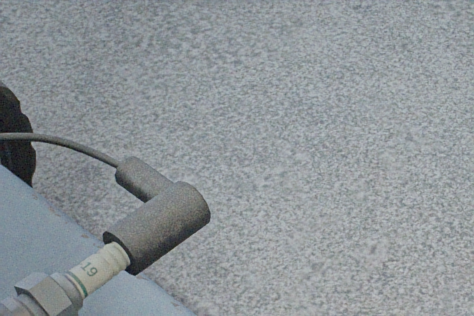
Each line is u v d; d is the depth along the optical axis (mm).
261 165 807
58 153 816
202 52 883
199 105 846
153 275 745
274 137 824
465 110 840
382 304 729
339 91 854
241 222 773
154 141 823
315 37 893
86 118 838
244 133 827
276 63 874
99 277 424
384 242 761
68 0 924
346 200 785
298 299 732
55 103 849
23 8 918
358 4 918
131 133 828
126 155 814
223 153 814
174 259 754
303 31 897
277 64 873
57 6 920
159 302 540
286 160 810
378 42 888
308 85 858
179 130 829
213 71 869
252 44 888
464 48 883
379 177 798
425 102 846
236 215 777
